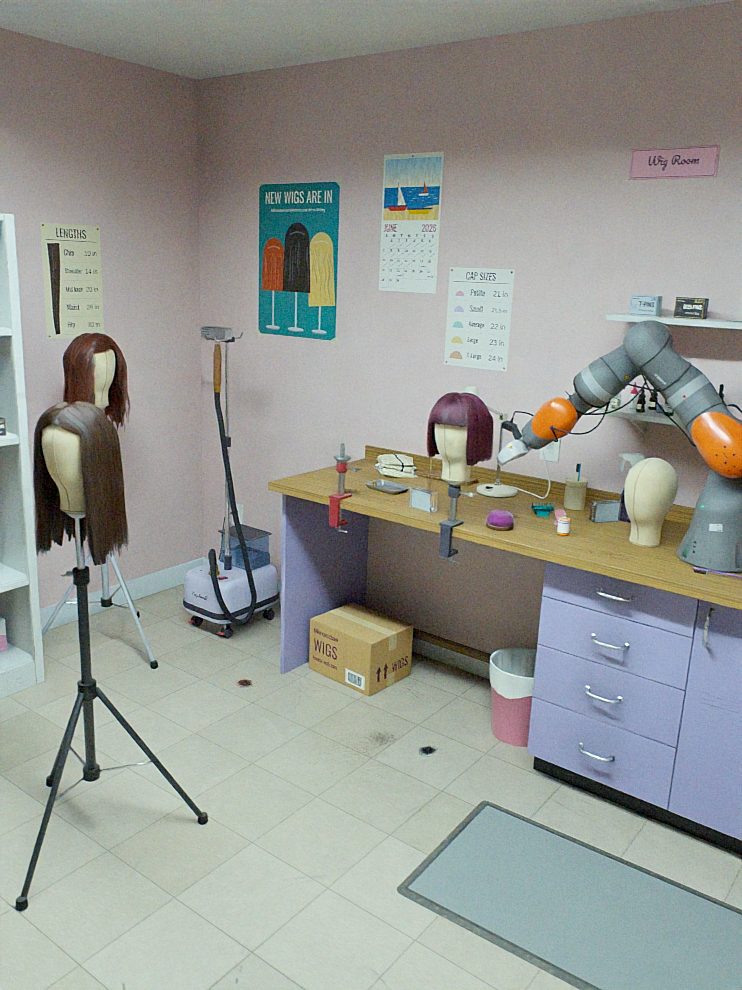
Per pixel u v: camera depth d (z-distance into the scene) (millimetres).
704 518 2572
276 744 3120
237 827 2651
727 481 2585
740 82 2692
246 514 4473
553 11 2844
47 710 3291
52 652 3775
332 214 3770
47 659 3708
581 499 3146
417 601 3874
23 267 3589
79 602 2385
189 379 4435
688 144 2819
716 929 2302
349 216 3717
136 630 4034
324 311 3897
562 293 3182
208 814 2708
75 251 3769
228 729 3208
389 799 2823
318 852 2553
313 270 3893
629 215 2979
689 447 2997
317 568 3711
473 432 2734
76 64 3611
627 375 2685
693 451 2991
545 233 3180
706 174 2798
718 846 2654
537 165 3151
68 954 2142
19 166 3494
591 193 3047
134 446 4230
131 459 4230
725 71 2712
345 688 3558
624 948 2224
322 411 4018
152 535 4430
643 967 2166
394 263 3613
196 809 2644
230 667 3702
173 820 2672
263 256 4067
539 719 2901
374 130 3558
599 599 2682
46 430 2209
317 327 3940
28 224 3572
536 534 2837
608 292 3074
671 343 2614
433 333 3561
